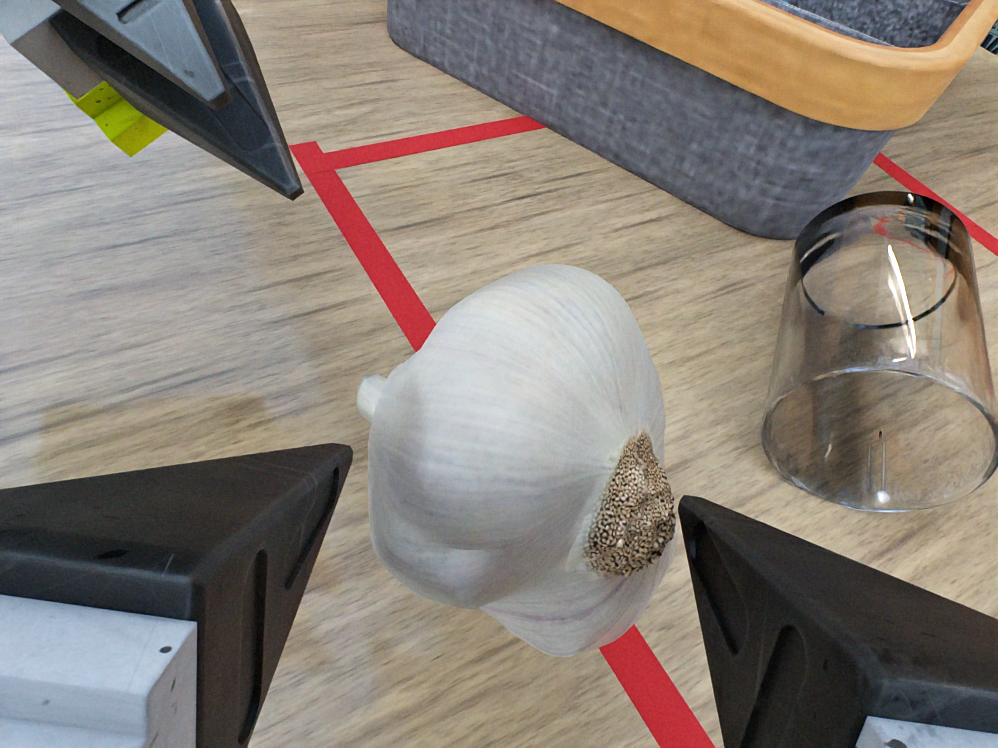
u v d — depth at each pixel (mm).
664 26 291
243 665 73
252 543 67
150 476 79
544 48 343
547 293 94
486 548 88
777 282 318
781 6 352
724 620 92
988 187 404
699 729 188
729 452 251
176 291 261
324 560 203
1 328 238
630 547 102
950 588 228
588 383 93
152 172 302
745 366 280
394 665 187
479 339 92
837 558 90
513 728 181
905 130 435
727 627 91
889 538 237
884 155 410
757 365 281
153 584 55
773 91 280
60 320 244
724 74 288
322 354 252
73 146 306
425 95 377
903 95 268
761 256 329
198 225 285
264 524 71
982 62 527
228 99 100
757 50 274
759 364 282
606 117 345
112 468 211
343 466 109
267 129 136
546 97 361
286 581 86
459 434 84
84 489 71
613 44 319
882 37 419
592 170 354
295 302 266
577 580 105
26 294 249
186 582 55
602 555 100
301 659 185
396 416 101
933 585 228
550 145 363
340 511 213
